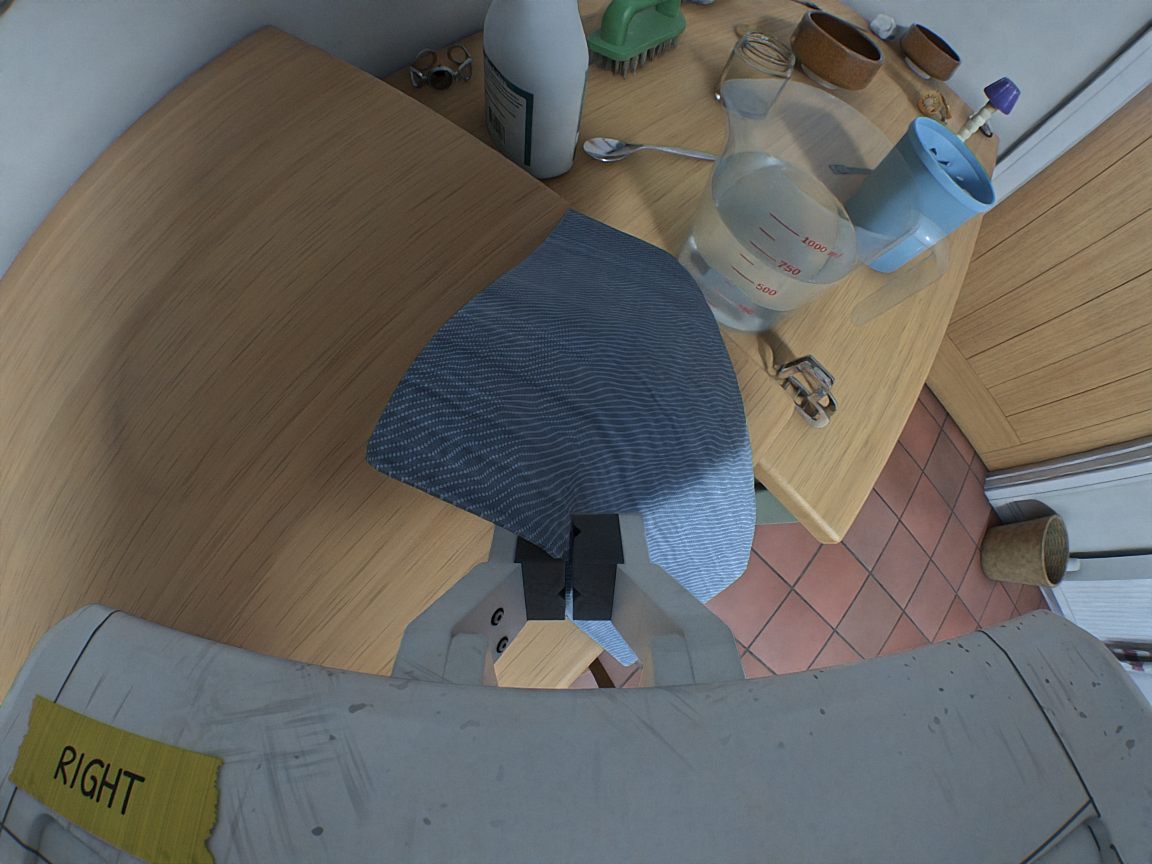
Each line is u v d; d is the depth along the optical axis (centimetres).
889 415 32.1
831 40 33.4
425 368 8.8
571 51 20.9
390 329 15.9
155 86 16.2
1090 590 84.6
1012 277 75.9
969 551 116.4
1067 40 25.3
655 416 11.8
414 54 33.6
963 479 121.0
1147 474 58.6
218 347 14.8
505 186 17.8
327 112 17.7
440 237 16.9
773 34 43.1
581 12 38.5
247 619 13.1
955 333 102.5
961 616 111.5
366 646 13.6
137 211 15.3
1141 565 65.3
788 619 104.4
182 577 12.9
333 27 24.5
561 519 8.7
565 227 16.9
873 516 113.2
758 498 37.0
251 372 14.8
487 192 17.6
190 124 16.8
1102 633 85.6
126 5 9.2
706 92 37.2
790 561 107.4
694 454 13.4
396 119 18.0
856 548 110.6
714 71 38.5
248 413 14.5
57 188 14.2
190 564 13.1
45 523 11.7
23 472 11.8
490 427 8.7
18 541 11.0
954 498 119.0
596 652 14.8
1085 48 23.3
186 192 15.9
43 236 14.0
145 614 12.2
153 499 13.2
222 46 18.2
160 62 15.0
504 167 18.0
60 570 11.5
